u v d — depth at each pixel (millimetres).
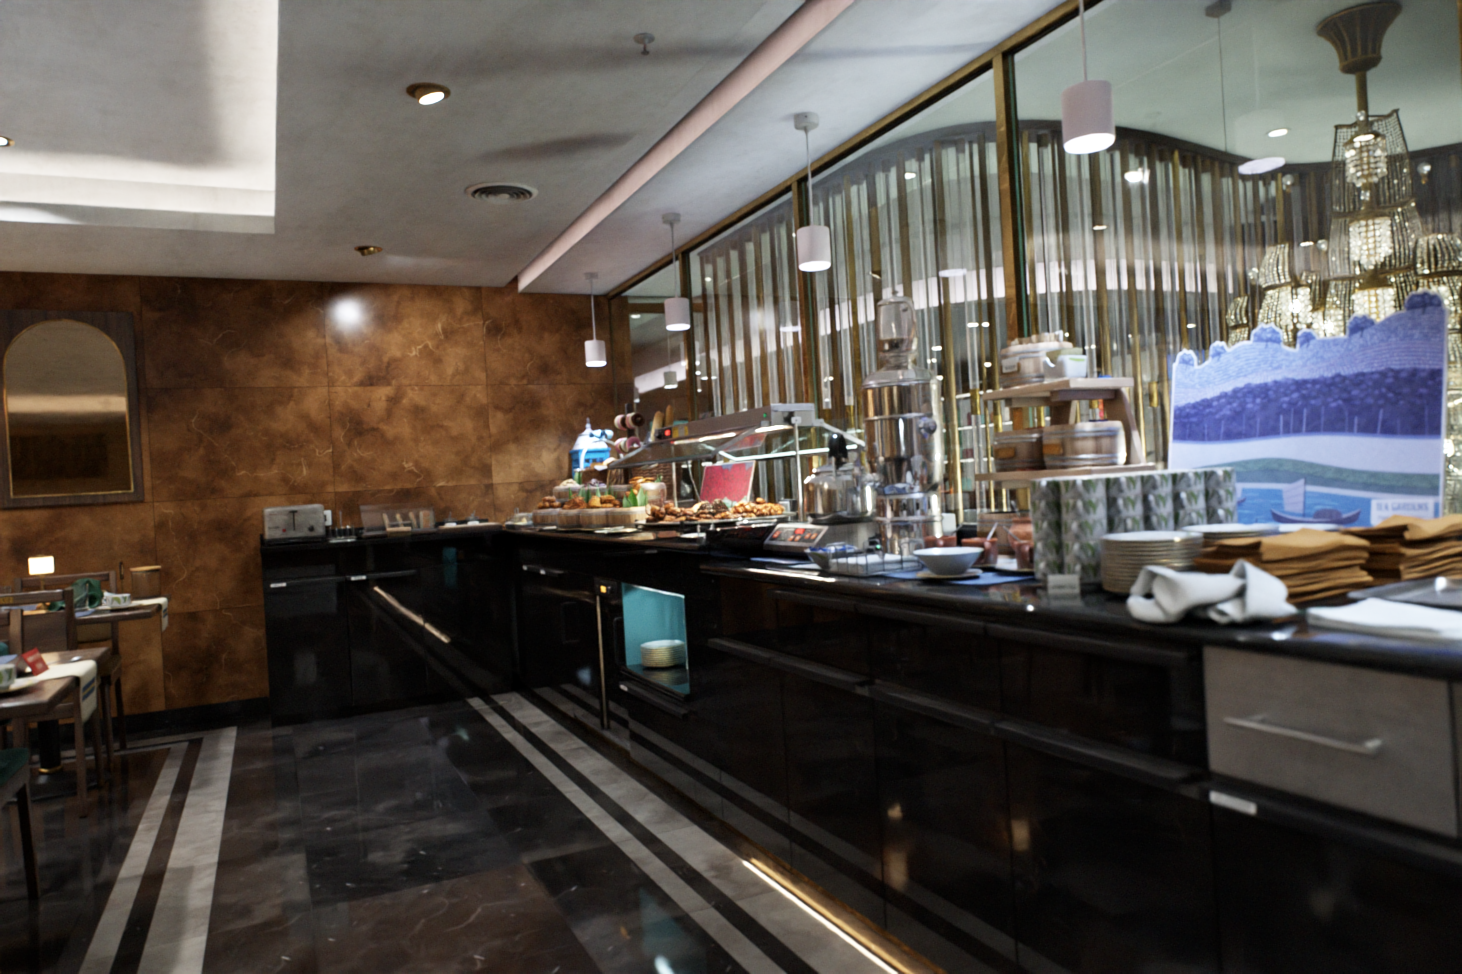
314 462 5527
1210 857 1460
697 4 2614
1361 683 1242
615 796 3583
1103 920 1659
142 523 5162
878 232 3928
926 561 2191
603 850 3055
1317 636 1299
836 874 2462
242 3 2932
